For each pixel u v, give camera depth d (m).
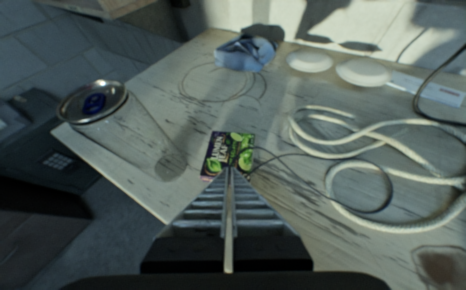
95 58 1.228
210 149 0.250
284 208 0.221
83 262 0.949
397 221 0.204
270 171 0.253
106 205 1.127
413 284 0.171
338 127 0.290
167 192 0.245
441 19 0.306
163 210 0.231
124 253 0.960
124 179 0.262
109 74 1.351
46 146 0.893
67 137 0.321
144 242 0.985
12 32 0.885
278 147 0.276
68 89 1.179
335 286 0.050
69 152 0.997
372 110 0.307
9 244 0.737
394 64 0.380
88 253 0.973
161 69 0.435
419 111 0.288
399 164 0.245
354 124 0.292
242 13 0.482
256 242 0.070
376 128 0.284
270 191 0.235
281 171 0.251
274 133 0.293
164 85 0.395
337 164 0.243
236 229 0.079
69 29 1.053
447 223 0.199
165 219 0.224
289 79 0.375
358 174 0.241
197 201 0.107
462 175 0.230
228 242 0.204
